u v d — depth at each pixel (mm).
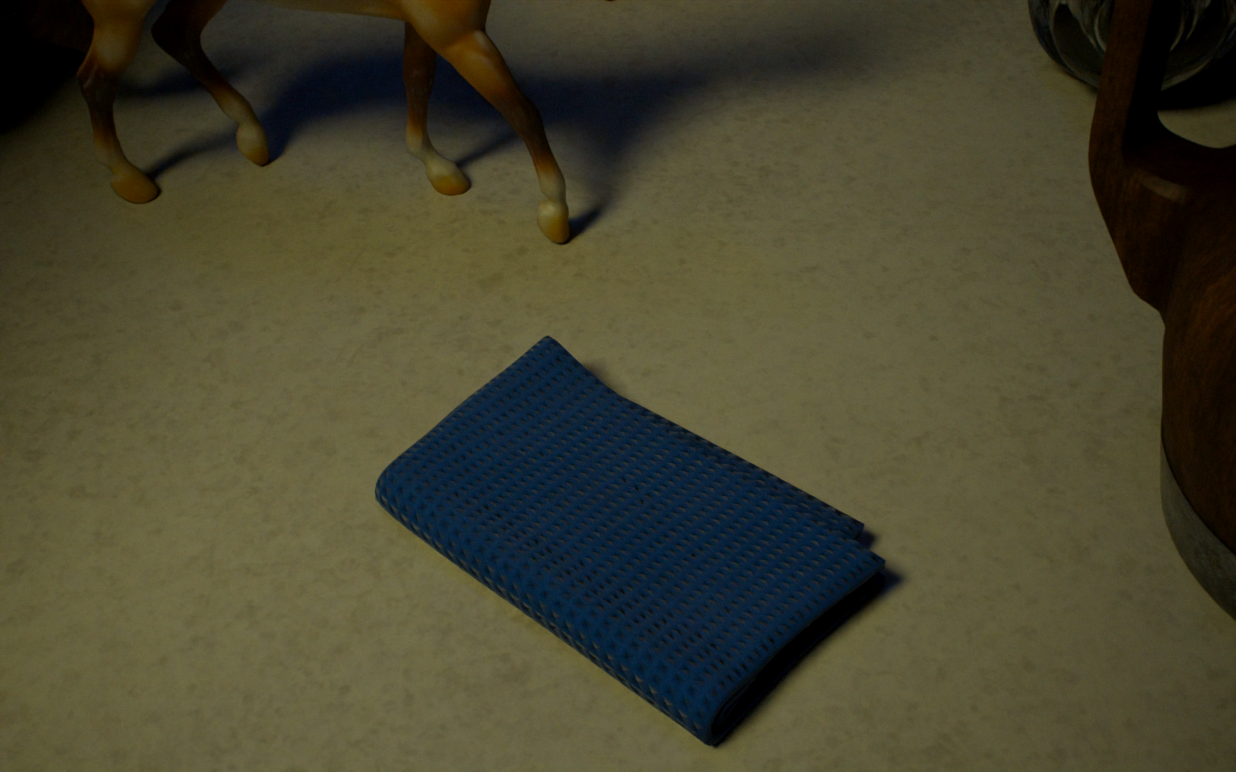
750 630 311
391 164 482
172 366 406
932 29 541
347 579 342
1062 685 312
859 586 322
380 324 417
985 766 297
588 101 509
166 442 382
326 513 359
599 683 317
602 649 311
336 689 318
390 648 326
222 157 490
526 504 343
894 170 469
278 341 412
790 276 427
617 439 359
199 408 391
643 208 457
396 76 529
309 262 441
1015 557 340
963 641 322
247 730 311
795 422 378
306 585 342
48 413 392
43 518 362
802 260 433
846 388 388
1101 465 362
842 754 300
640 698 313
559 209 435
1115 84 310
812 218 449
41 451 381
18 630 334
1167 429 324
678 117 499
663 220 451
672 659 304
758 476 351
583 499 344
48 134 506
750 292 422
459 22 391
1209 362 290
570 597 318
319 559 348
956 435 372
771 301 418
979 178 463
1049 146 476
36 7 452
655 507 341
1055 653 318
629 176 471
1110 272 423
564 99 511
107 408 393
